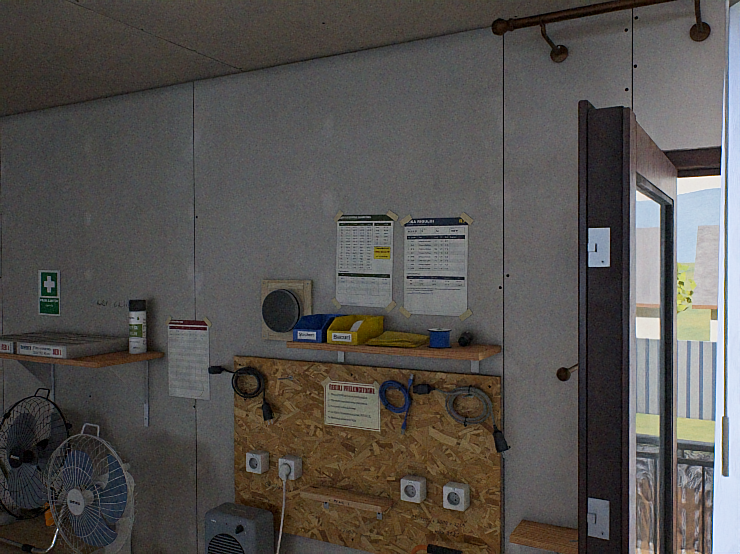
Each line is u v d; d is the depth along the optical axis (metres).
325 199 2.189
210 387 2.444
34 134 2.913
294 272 2.254
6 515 2.672
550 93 1.829
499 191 1.903
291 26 1.900
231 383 2.337
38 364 2.818
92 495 2.185
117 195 2.666
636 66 1.722
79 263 2.783
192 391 2.484
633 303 0.987
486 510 1.913
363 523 2.111
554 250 1.831
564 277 1.819
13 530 2.613
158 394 2.573
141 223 2.603
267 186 2.303
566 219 1.814
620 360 0.993
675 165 1.708
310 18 1.839
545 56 1.834
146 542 2.617
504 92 1.892
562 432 1.828
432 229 2.004
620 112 0.988
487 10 1.787
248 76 2.336
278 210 2.282
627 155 0.955
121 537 2.276
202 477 2.470
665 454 1.590
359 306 2.133
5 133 3.013
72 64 2.248
